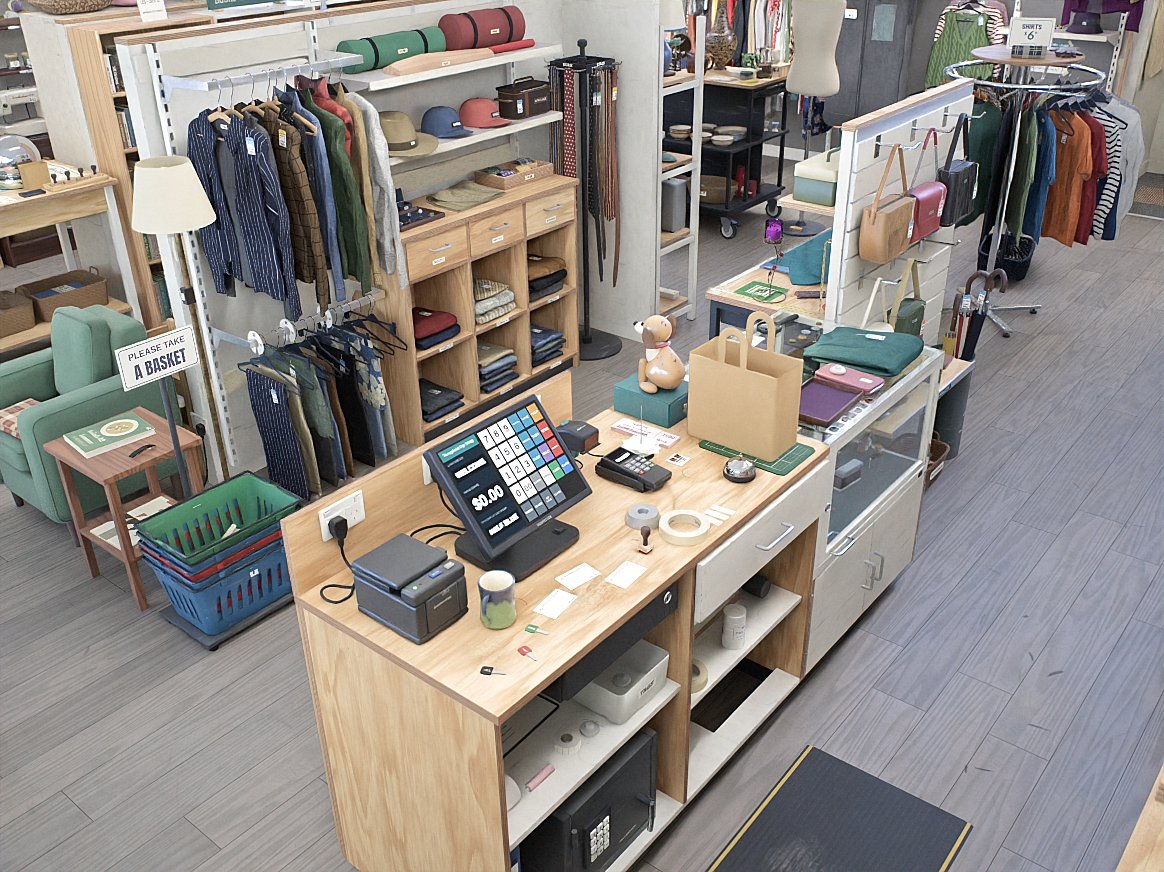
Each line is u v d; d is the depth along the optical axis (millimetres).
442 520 2566
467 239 4609
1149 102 8130
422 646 2155
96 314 4220
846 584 3316
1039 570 3895
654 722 2754
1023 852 2799
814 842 2830
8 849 2860
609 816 2536
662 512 2582
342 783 2529
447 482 2245
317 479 4307
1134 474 4482
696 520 2518
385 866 2553
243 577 3549
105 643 3613
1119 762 3069
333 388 4295
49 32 5456
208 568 3411
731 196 7305
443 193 4754
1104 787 2988
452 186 4828
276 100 3799
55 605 3804
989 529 4136
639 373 2991
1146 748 3115
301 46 4169
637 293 5670
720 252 7083
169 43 3771
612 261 5696
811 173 3624
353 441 4557
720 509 2588
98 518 3909
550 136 5135
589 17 5198
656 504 2614
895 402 3193
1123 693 3320
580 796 2451
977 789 2989
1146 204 7885
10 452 3976
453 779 2174
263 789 3031
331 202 3899
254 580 3598
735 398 2773
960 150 4167
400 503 2474
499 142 5206
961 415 4524
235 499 3785
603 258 5335
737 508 2592
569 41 5328
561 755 2429
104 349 4079
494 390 5086
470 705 2021
